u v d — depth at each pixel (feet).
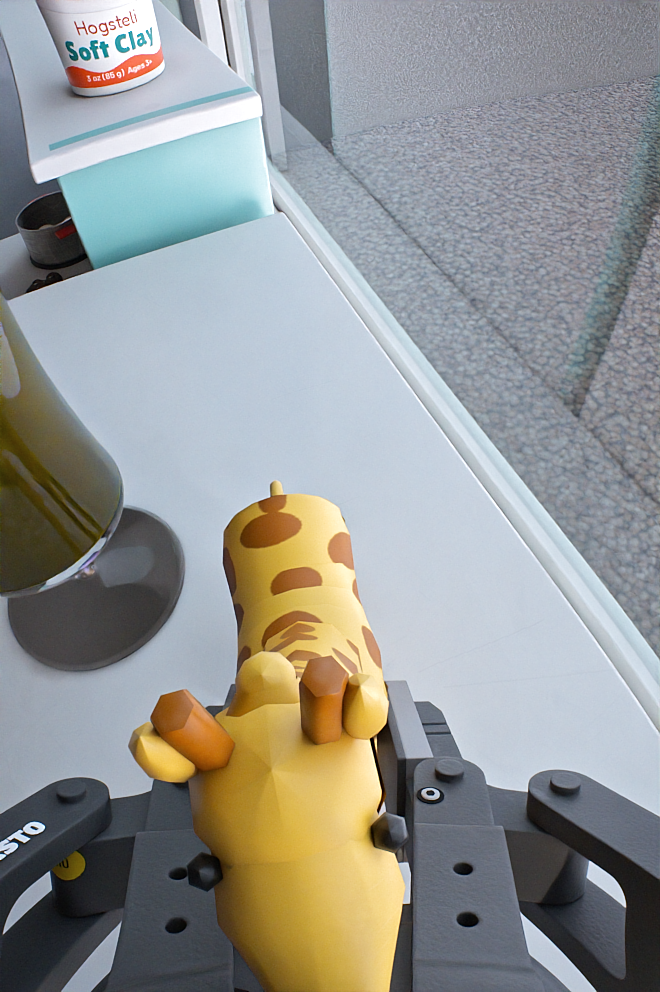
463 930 0.195
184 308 0.943
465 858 0.236
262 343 0.888
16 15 1.342
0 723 0.586
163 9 1.326
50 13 0.907
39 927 0.282
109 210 1.009
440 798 0.305
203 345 0.892
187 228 1.097
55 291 0.990
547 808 0.295
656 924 0.235
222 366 0.865
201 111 0.930
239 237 1.047
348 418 0.796
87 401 0.838
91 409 0.829
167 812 0.292
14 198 4.873
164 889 0.215
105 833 0.294
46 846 0.258
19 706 0.597
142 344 0.900
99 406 0.831
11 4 1.382
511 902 0.207
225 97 0.951
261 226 1.063
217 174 1.044
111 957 0.466
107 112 0.961
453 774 0.320
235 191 1.082
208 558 0.685
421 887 0.219
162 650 0.626
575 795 0.303
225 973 0.169
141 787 0.549
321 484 0.736
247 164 1.053
